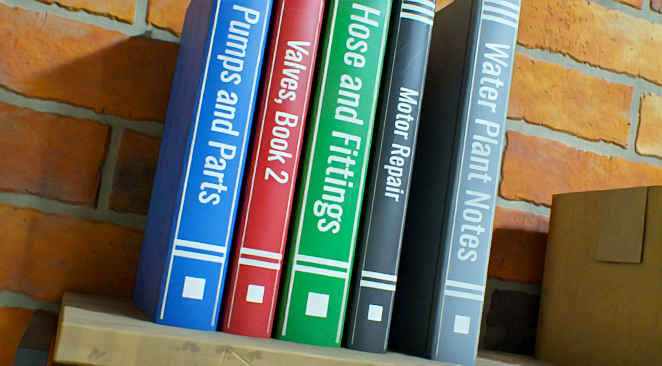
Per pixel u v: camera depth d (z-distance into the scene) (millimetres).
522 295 708
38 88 578
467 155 485
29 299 564
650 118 775
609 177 752
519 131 720
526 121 724
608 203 611
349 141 456
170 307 414
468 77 493
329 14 463
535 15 737
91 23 595
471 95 490
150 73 607
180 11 619
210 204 425
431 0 484
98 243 584
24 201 568
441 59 536
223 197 428
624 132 762
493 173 489
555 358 636
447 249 477
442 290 473
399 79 471
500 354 646
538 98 730
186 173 425
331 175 451
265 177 437
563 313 638
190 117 436
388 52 477
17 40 575
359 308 452
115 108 596
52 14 585
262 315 431
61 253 574
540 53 735
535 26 736
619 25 770
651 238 564
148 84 606
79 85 588
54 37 584
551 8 744
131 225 593
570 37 749
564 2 749
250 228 433
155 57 609
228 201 430
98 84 593
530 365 566
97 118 591
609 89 760
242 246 432
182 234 420
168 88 611
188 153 426
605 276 601
